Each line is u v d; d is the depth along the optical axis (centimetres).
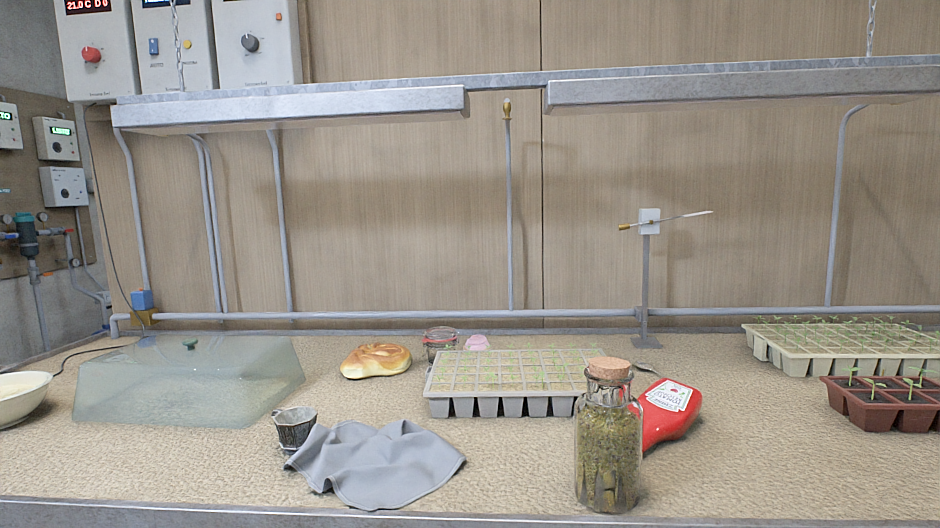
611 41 120.7
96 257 357.4
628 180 125.9
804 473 64.3
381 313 130.0
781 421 78.4
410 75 126.2
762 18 116.9
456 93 82.7
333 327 139.6
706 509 57.9
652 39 119.8
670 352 112.8
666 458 69.2
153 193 137.6
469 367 93.7
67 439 79.7
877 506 57.0
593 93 80.8
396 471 66.0
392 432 75.0
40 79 316.8
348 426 76.6
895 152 119.2
